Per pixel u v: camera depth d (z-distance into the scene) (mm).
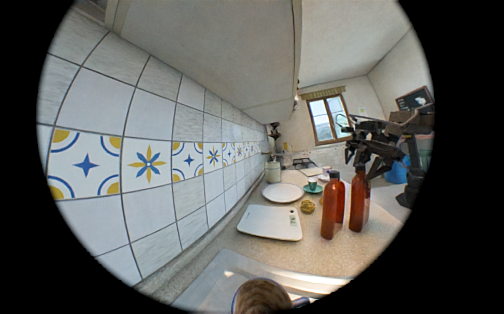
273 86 347
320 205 257
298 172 716
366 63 983
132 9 69
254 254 131
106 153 80
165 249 89
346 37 717
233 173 387
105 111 87
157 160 153
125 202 80
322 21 647
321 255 80
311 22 698
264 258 116
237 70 262
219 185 295
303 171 684
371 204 129
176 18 109
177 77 229
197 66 232
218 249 149
